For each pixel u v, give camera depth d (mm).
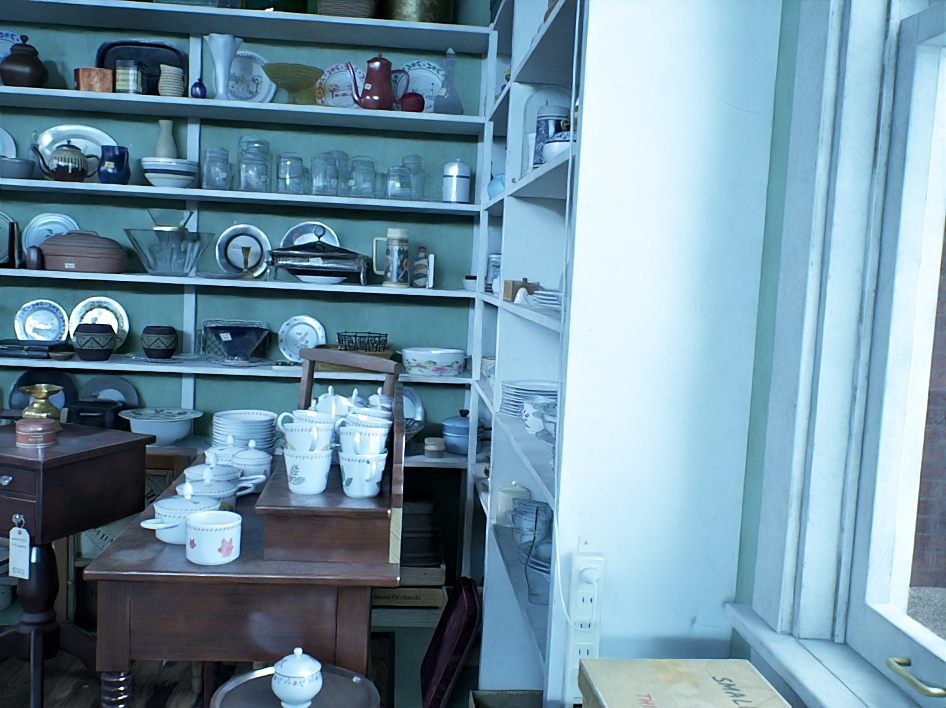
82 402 3069
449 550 3412
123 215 3208
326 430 1514
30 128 3157
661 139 1397
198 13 2901
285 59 3200
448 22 3027
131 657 1411
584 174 1393
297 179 3242
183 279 2962
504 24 2847
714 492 1456
